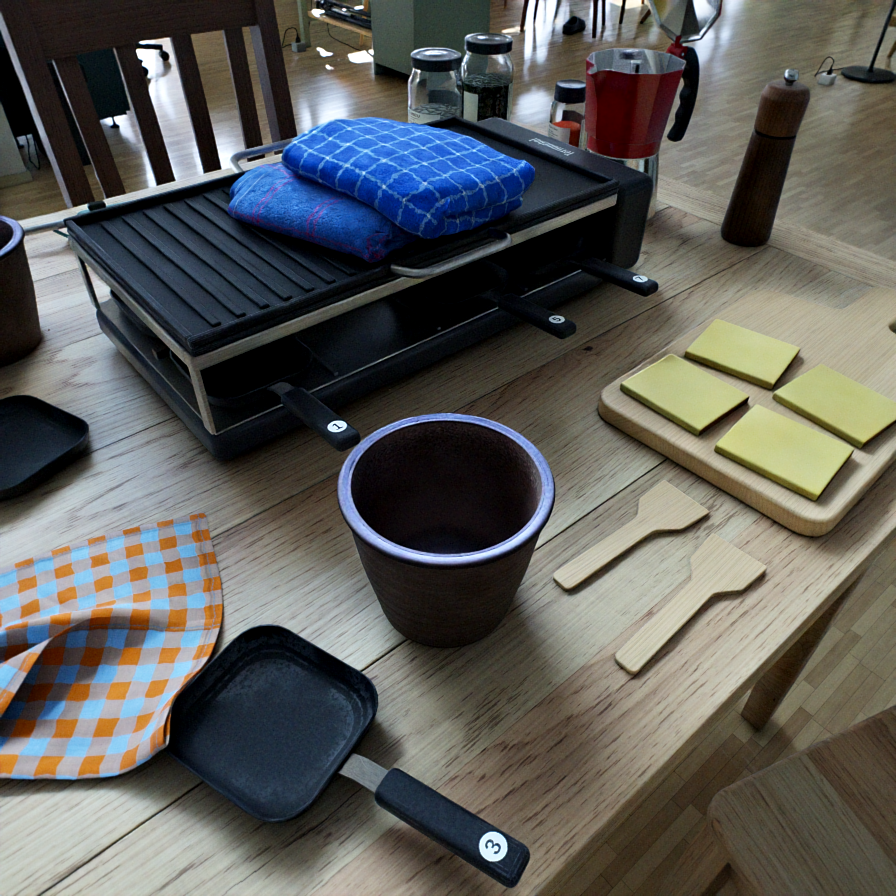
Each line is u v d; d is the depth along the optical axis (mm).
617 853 1043
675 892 755
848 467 537
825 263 813
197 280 537
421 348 619
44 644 408
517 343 687
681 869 730
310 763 385
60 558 487
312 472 553
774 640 447
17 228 629
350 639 444
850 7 5383
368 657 435
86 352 668
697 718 408
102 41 1062
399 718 406
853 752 688
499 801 373
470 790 377
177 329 480
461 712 409
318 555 493
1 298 611
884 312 701
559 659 435
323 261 566
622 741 398
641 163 838
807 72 4074
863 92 3803
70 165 1081
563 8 5249
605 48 4418
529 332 701
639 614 460
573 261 683
